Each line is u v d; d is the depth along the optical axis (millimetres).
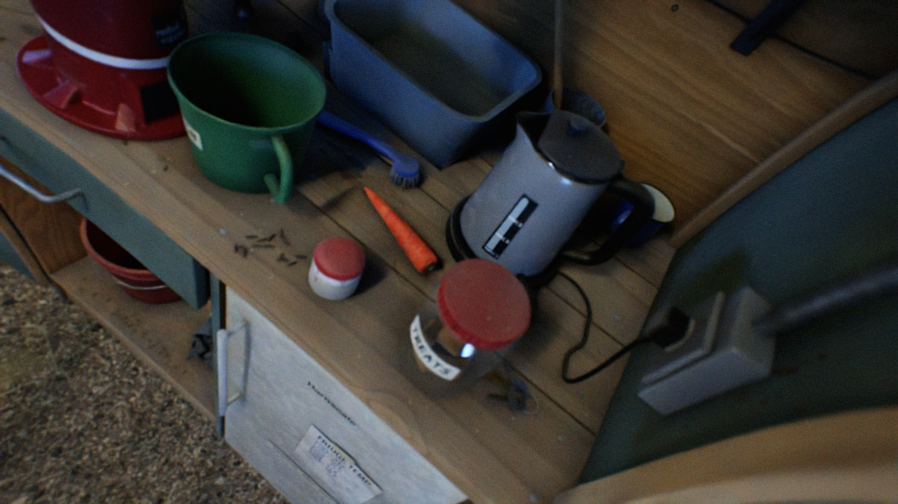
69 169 665
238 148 565
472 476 532
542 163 555
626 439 541
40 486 1144
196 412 1297
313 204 677
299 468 969
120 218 674
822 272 459
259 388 819
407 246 653
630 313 753
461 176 809
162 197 603
